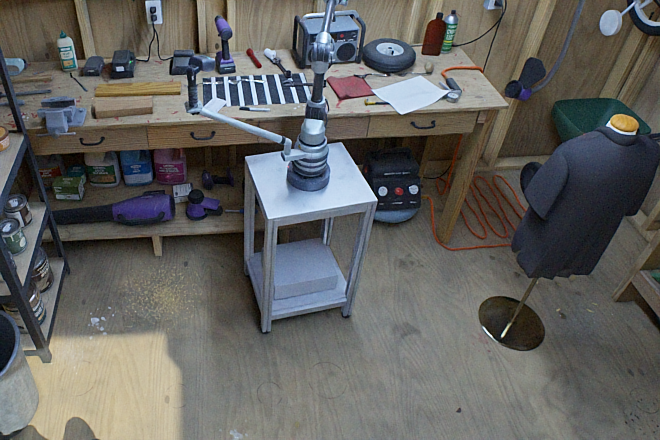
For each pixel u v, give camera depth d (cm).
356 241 219.4
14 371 195.9
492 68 291.0
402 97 230.3
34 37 270.2
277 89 239.7
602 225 186.8
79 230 275.9
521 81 272.7
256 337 244.4
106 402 222.6
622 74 285.8
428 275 267.9
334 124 230.8
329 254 261.7
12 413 203.7
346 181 210.8
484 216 296.8
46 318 243.1
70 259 285.0
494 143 316.3
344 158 221.9
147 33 271.2
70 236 272.8
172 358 237.6
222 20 245.6
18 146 213.7
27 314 213.8
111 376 231.8
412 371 228.2
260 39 275.5
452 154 329.4
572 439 202.8
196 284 269.2
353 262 227.7
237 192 294.2
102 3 260.2
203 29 261.4
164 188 299.0
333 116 224.4
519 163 326.8
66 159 321.4
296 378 228.1
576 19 248.2
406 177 279.6
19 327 234.3
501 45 282.0
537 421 208.9
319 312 253.6
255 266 257.7
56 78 255.4
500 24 274.2
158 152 287.2
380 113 224.2
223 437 209.8
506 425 208.4
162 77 252.1
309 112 195.0
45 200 242.7
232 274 273.4
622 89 290.9
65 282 273.0
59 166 293.7
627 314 244.9
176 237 294.8
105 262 282.6
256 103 231.4
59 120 210.6
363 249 219.5
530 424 208.2
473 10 268.8
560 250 196.0
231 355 237.8
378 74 244.6
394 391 221.7
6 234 214.5
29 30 267.6
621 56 285.7
